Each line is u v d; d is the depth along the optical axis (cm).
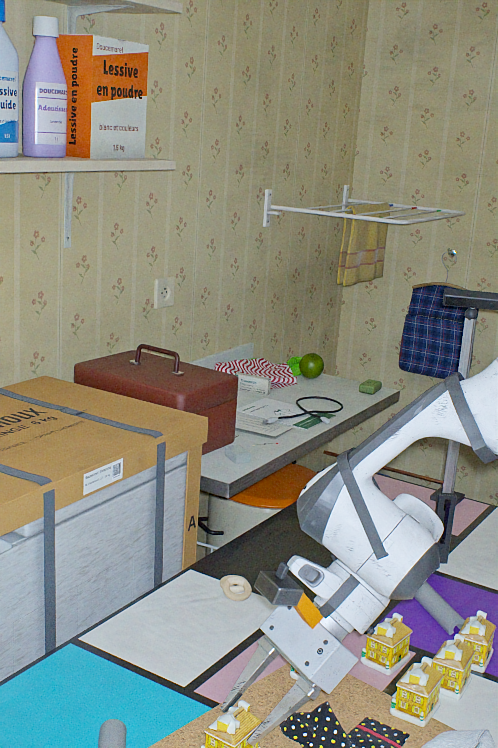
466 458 321.8
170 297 240.8
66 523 149.3
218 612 152.6
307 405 240.0
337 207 317.4
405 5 302.2
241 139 257.1
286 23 265.7
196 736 121.0
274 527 186.2
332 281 325.3
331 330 332.5
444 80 300.3
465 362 196.9
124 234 220.9
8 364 195.8
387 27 306.7
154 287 235.4
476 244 305.4
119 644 141.5
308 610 114.1
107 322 221.8
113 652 139.3
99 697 128.3
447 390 105.9
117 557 163.3
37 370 203.9
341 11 292.9
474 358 313.3
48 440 160.3
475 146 299.3
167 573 178.9
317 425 224.6
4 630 141.1
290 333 305.3
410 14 301.9
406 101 308.3
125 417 175.2
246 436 213.4
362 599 115.4
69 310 209.2
